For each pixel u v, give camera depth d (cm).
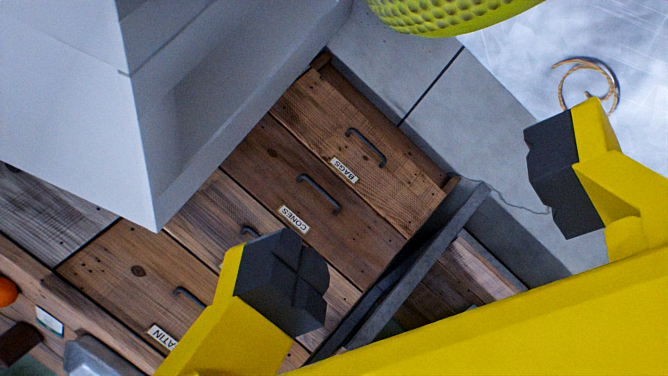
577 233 14.1
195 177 140.2
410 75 185.1
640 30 47.2
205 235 157.8
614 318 9.3
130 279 147.5
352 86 196.7
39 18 104.0
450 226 187.3
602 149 12.5
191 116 129.2
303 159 176.0
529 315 10.0
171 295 150.2
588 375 9.1
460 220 189.6
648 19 46.5
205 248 156.8
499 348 9.9
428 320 219.7
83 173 130.0
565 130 13.3
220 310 15.0
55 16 102.4
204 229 158.1
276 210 167.7
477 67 173.1
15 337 157.4
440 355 10.3
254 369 15.6
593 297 9.7
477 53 54.5
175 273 152.1
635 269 9.7
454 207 211.3
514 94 55.4
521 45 52.2
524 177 189.6
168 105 119.0
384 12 37.0
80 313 140.8
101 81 109.2
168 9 107.4
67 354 149.9
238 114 145.2
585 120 13.2
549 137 13.4
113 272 146.4
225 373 15.0
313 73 185.8
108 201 134.2
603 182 12.0
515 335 9.9
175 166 130.7
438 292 206.4
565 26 49.6
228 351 15.0
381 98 195.7
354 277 172.1
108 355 145.4
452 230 187.2
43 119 121.9
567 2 48.3
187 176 136.9
